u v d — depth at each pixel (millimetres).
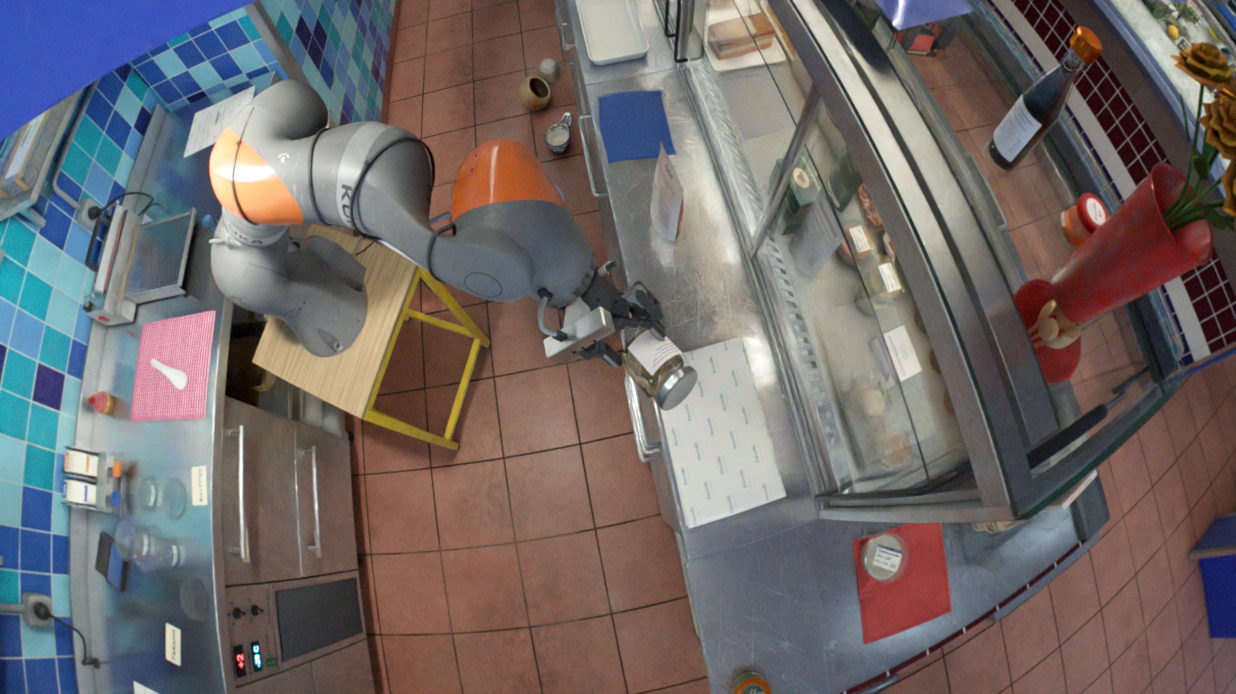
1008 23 2225
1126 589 1092
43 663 420
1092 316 347
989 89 2471
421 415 1795
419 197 562
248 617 809
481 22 2869
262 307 881
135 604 674
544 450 1723
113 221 1032
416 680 1293
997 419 352
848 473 861
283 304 930
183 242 1093
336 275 1127
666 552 1524
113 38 89
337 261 1145
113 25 86
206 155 1337
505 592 1471
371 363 1133
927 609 708
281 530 1071
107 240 999
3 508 508
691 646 1351
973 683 1104
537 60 2675
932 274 423
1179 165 1265
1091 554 1229
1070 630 1093
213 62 1417
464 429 1768
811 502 788
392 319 1189
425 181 590
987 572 719
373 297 1219
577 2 1419
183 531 789
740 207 1095
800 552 808
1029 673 1057
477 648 1366
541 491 1650
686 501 795
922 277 441
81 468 742
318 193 551
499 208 524
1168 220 255
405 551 1537
